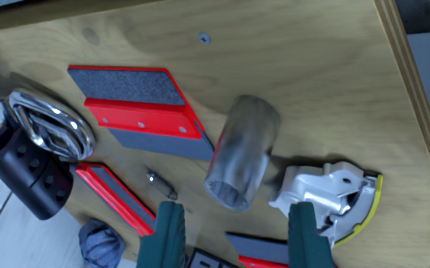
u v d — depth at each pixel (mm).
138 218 506
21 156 452
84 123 415
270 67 269
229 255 477
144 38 304
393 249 337
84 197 565
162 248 201
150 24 292
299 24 240
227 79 293
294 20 239
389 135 262
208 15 264
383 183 292
